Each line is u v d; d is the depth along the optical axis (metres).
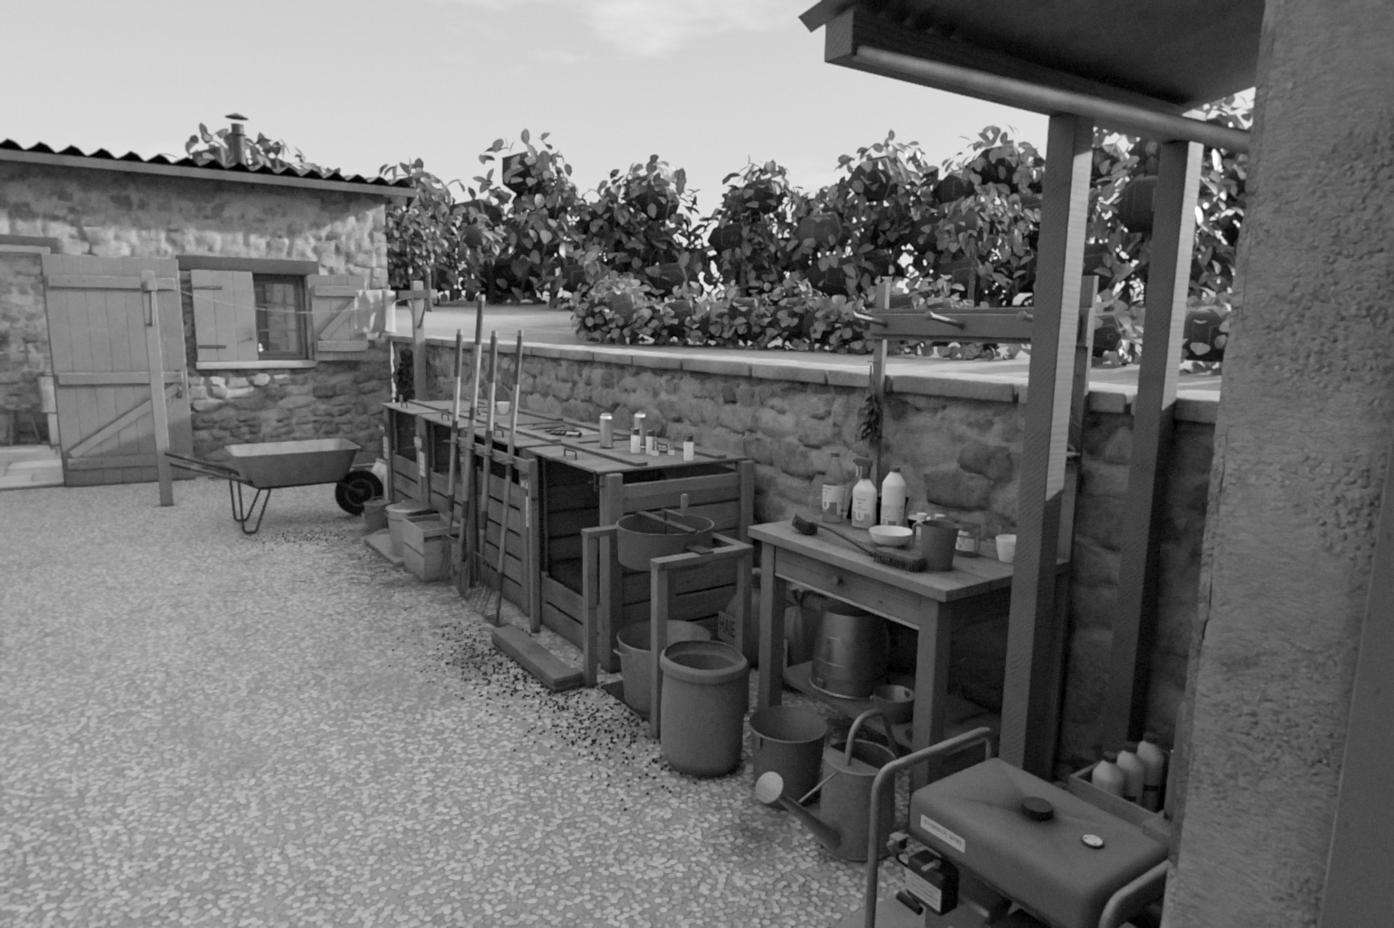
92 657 4.015
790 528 3.278
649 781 3.007
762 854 2.610
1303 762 0.792
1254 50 2.137
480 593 4.703
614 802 2.876
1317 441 0.759
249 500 7.432
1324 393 0.753
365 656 4.075
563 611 4.443
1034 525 2.320
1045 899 1.718
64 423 7.771
